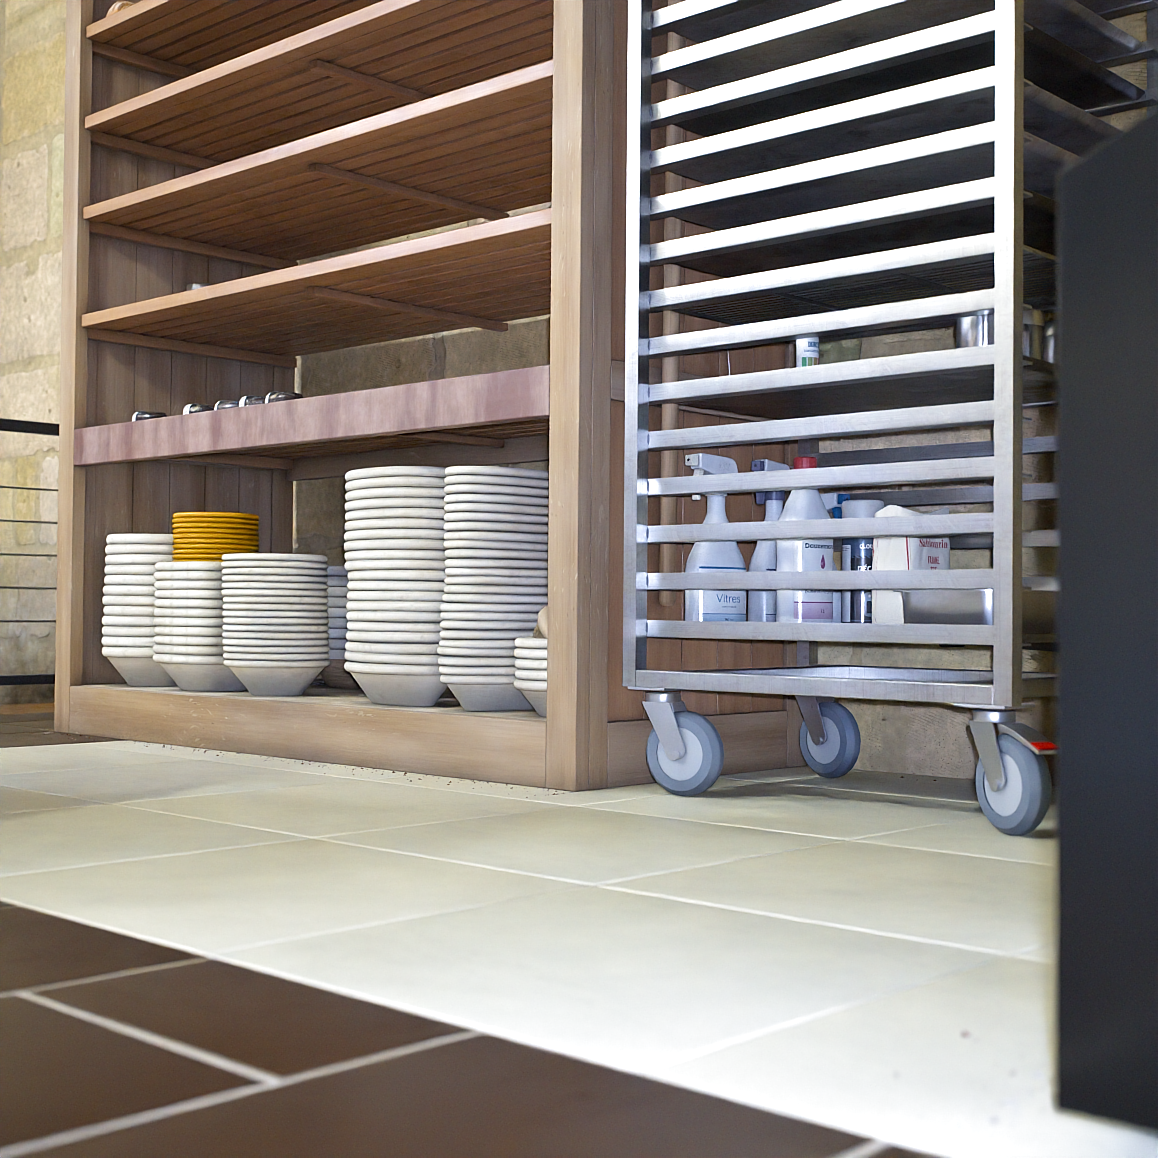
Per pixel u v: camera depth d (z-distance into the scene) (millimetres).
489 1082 915
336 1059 958
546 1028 1033
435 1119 848
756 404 2417
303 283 2922
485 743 2508
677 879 1611
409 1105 871
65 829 1931
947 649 2655
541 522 2690
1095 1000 793
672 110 2356
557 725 2403
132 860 1700
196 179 3115
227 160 3683
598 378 2420
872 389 2243
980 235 2006
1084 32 2204
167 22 3334
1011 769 1937
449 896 1505
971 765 2621
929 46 2062
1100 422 798
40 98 4778
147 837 1870
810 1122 848
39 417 4736
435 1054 971
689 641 2589
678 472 2572
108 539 3366
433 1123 841
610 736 2434
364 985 1146
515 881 1591
